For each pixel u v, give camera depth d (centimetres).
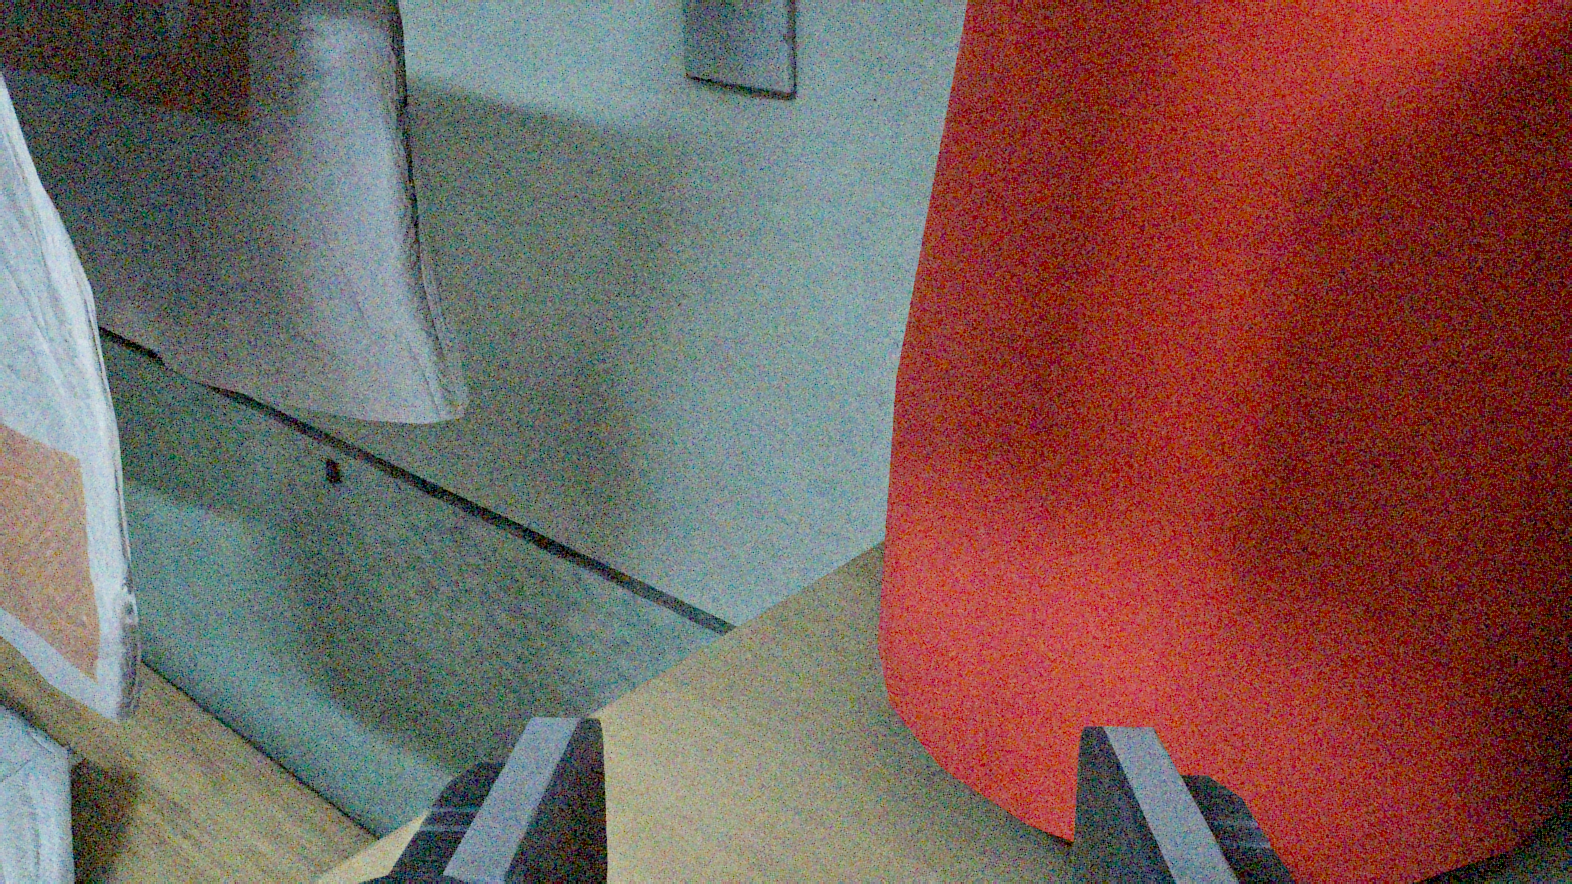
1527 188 14.2
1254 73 14.1
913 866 20.0
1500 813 17.6
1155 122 14.8
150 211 41.5
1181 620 16.2
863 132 37.9
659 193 44.1
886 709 23.4
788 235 41.1
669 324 46.1
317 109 36.0
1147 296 15.3
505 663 61.8
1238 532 15.6
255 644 80.8
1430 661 16.1
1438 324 14.6
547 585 57.1
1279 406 15.1
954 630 18.7
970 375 17.4
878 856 20.2
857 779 21.8
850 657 24.8
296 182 37.1
